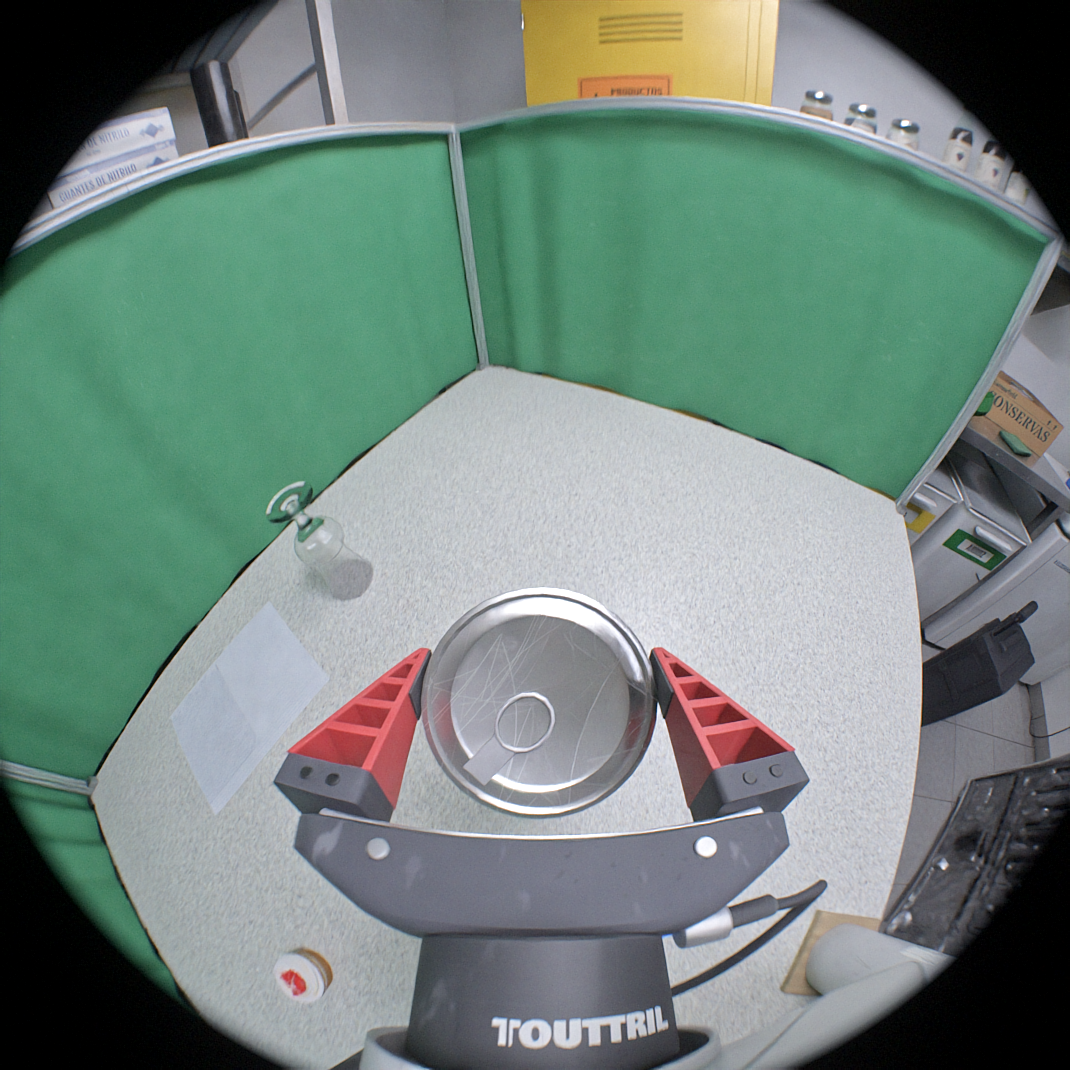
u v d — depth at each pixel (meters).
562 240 0.603
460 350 0.874
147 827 0.226
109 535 0.292
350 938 0.207
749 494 0.605
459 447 0.720
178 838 0.234
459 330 0.833
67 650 0.232
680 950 0.200
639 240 0.539
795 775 0.076
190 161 0.169
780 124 0.258
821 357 0.513
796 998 0.119
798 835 0.263
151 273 0.226
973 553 0.610
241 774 0.321
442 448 0.722
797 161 0.291
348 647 0.453
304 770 0.079
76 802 0.182
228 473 0.463
